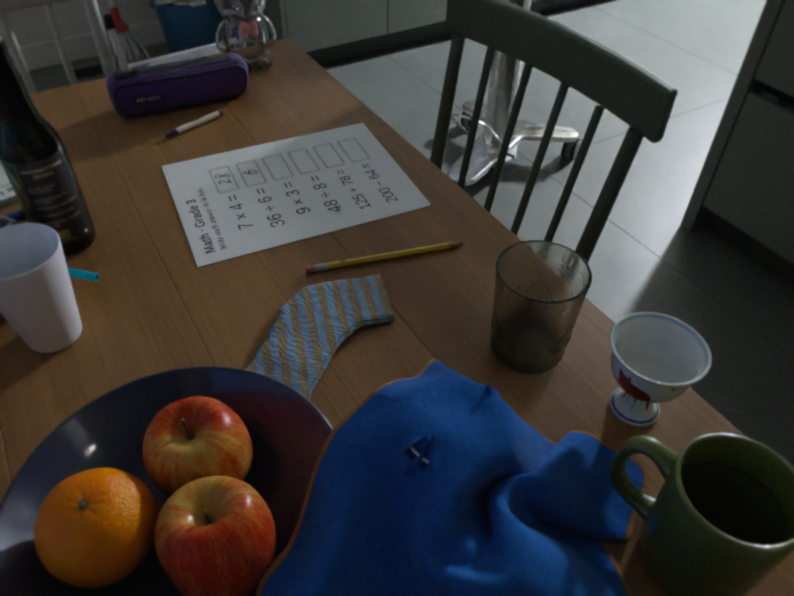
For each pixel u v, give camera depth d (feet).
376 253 2.352
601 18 10.453
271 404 1.708
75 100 3.170
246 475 1.598
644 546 1.525
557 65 2.982
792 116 5.158
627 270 6.040
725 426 1.823
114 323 2.092
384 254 2.312
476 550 1.374
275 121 3.032
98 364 1.968
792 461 4.588
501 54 6.284
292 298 2.141
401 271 2.283
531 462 1.557
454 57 3.399
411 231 2.446
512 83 6.475
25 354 1.994
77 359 1.982
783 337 5.444
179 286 2.219
